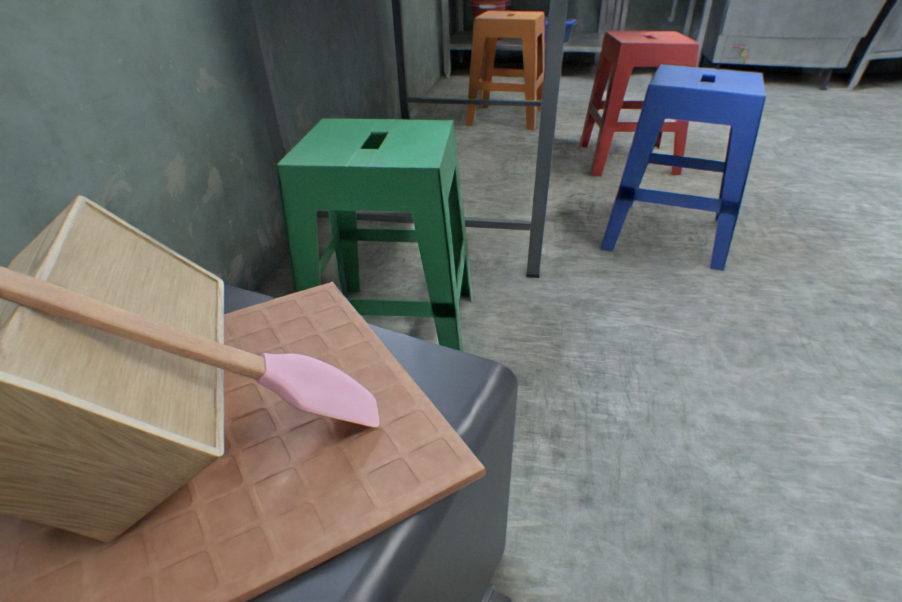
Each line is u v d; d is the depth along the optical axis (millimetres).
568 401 966
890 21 2632
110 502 306
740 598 672
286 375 366
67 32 722
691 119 1171
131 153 856
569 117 2432
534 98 2214
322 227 1553
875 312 1178
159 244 425
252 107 1200
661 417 933
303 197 810
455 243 1151
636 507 788
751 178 1821
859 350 1072
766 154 2018
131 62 832
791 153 2030
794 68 3223
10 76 657
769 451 868
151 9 861
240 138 1166
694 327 1143
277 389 359
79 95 744
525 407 955
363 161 790
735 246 1431
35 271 301
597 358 1063
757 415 933
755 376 1015
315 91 1512
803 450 867
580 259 1386
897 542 734
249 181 1219
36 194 695
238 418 420
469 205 1671
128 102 836
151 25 865
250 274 1260
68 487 288
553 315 1184
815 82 3021
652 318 1171
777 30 2660
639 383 1004
